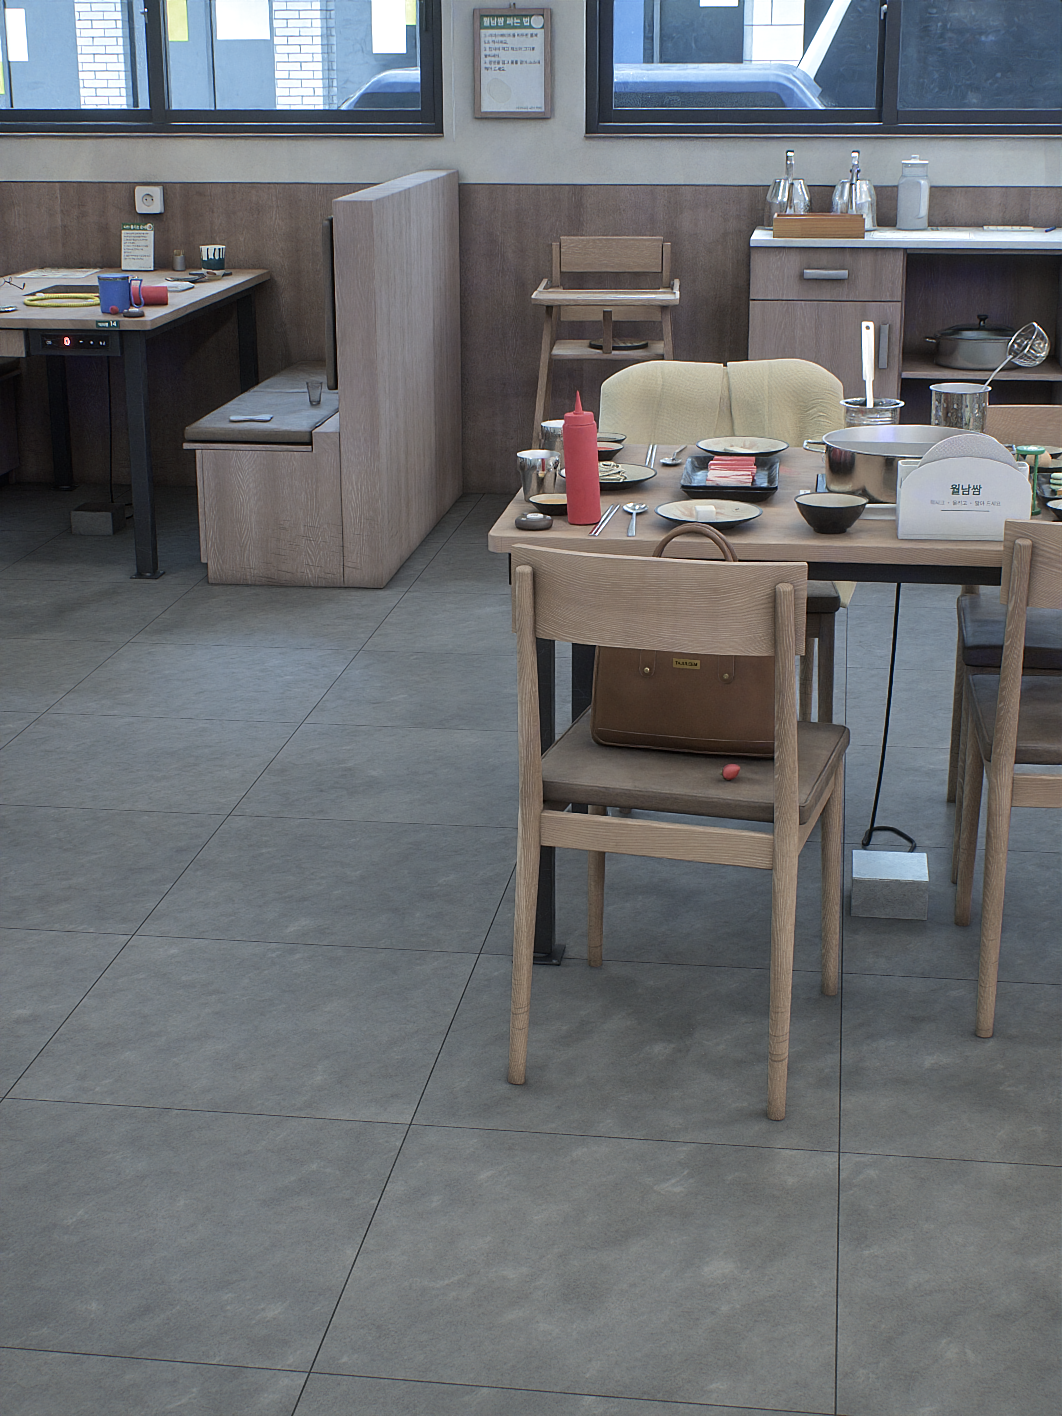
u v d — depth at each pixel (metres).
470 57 6.845
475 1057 3.274
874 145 6.751
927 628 5.597
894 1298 2.648
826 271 6.439
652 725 3.194
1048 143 6.677
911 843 4.123
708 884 3.930
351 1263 2.728
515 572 3.003
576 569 2.949
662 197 6.888
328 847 4.117
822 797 3.252
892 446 3.630
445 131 6.923
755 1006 3.440
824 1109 3.111
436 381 6.695
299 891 3.908
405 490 6.280
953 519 3.305
